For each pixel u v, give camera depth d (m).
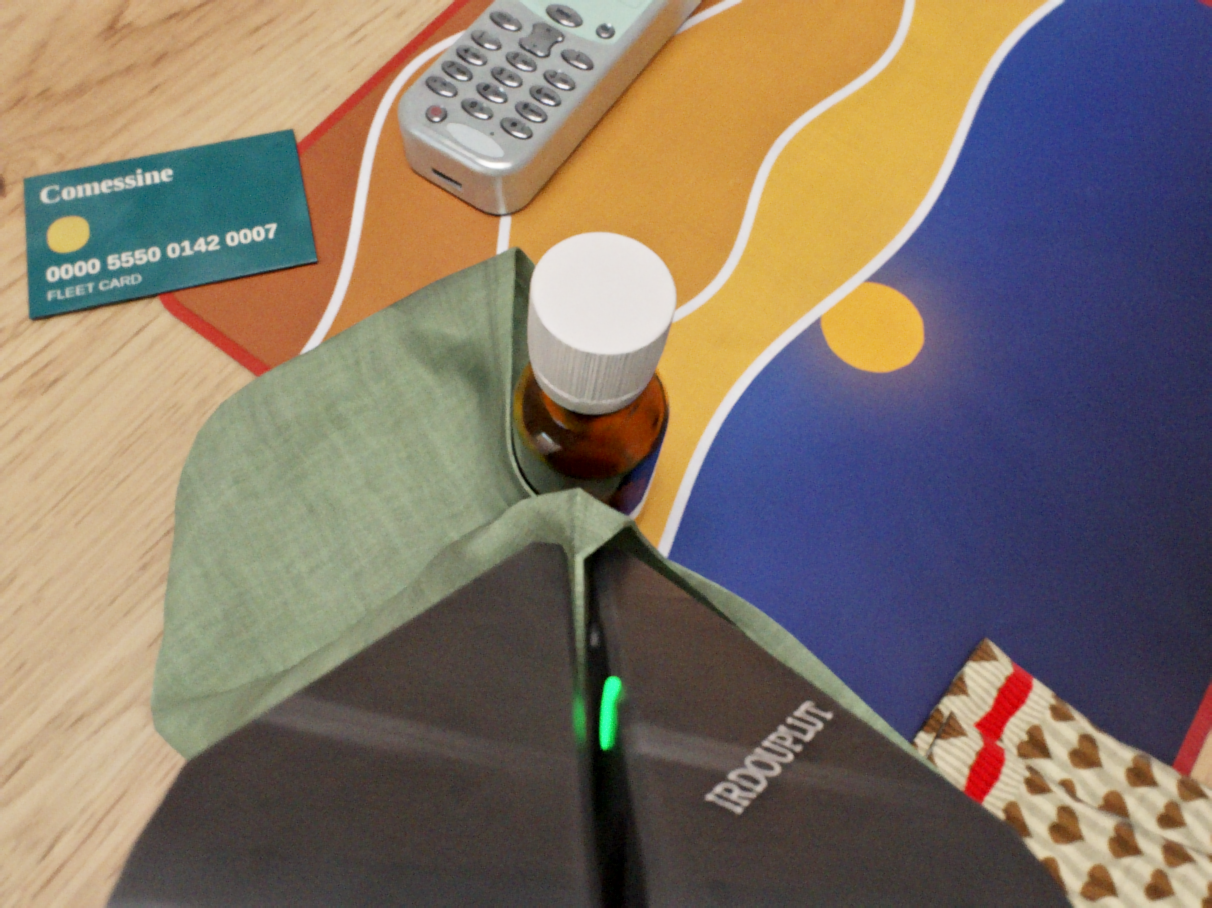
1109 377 0.300
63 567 0.265
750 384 0.294
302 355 0.277
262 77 0.334
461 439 0.271
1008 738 0.252
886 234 0.318
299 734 0.067
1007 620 0.269
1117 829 0.240
